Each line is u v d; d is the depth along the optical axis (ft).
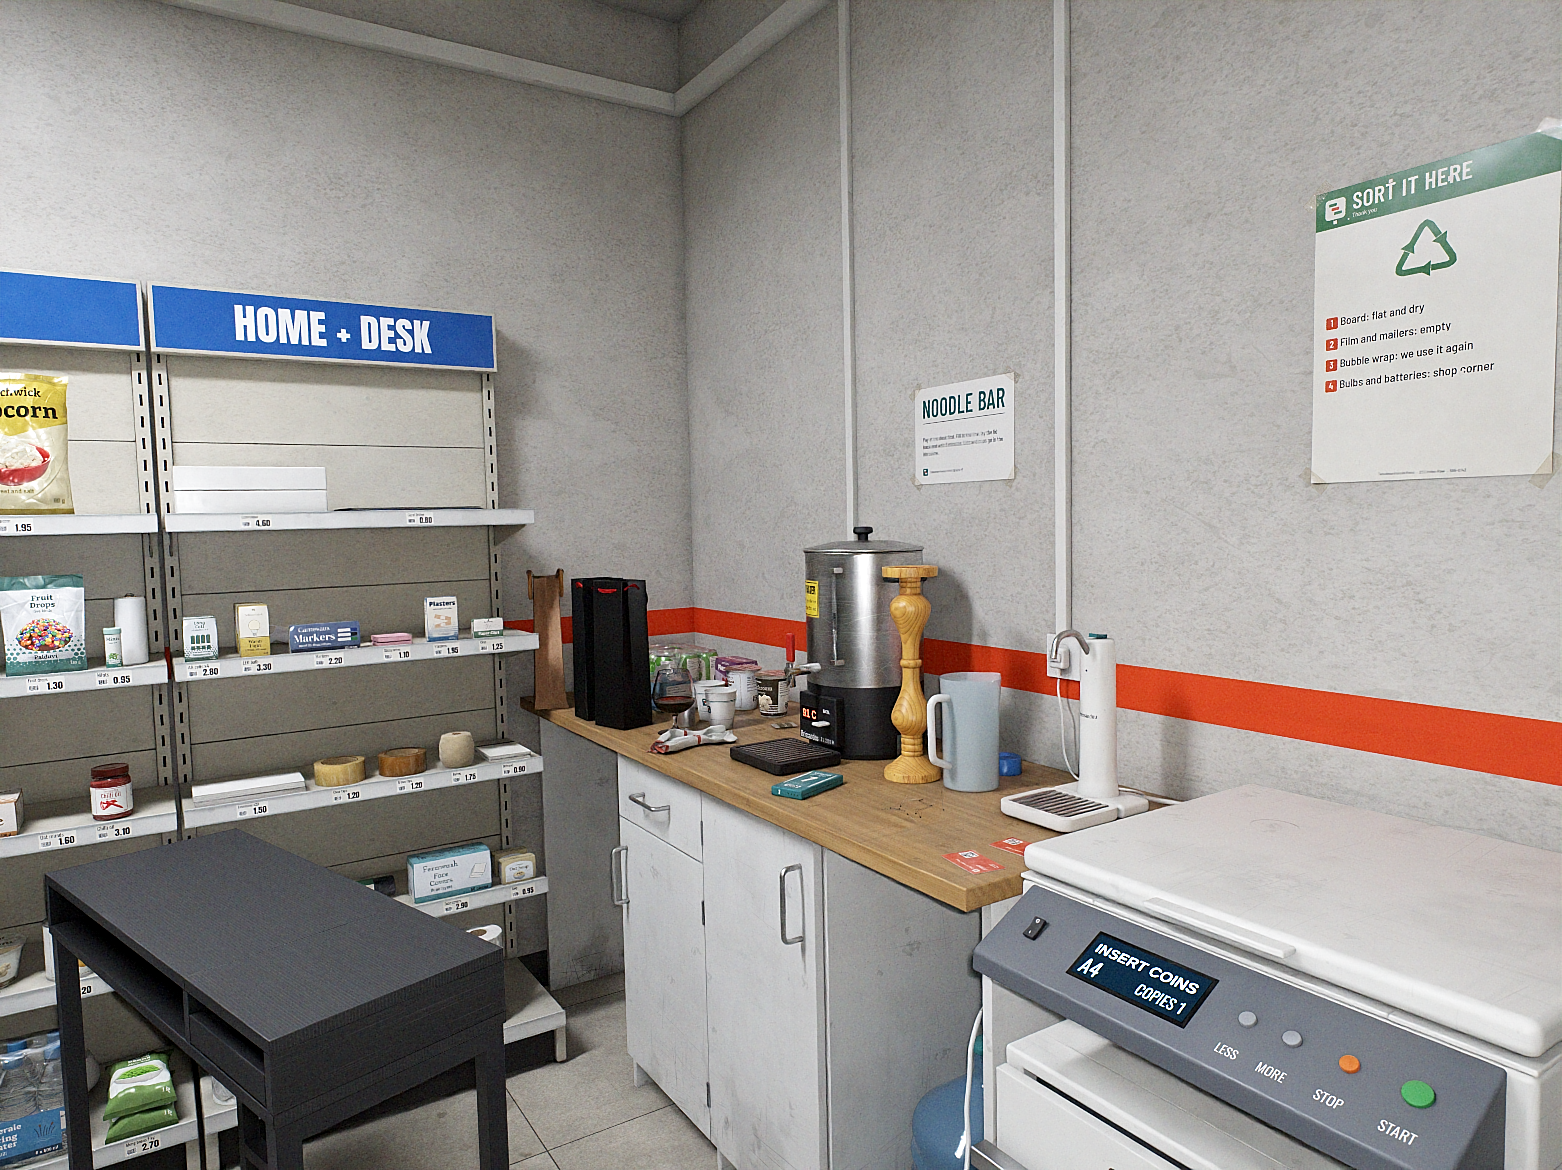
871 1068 5.752
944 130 6.895
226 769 8.009
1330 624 4.837
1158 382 5.571
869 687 6.599
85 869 5.808
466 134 8.968
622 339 9.867
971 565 6.908
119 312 7.351
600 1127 7.439
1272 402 5.021
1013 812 5.278
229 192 7.992
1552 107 3.977
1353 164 4.629
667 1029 7.247
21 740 7.285
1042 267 6.228
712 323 9.773
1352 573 4.736
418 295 8.808
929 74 6.990
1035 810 5.160
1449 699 4.412
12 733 7.255
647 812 7.331
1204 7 5.213
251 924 4.942
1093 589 6.032
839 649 6.635
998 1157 4.079
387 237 8.648
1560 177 3.966
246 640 7.230
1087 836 4.234
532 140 9.293
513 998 8.530
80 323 7.227
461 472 8.905
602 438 9.801
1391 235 4.504
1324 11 4.701
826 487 8.310
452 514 7.902
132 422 7.563
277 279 8.205
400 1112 7.687
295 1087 3.890
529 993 8.614
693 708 7.889
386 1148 7.245
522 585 9.434
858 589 6.561
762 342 9.022
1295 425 4.928
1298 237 4.864
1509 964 2.973
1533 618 4.128
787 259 8.609
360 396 8.424
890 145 7.383
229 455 7.921
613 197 9.749
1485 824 4.320
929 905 5.937
